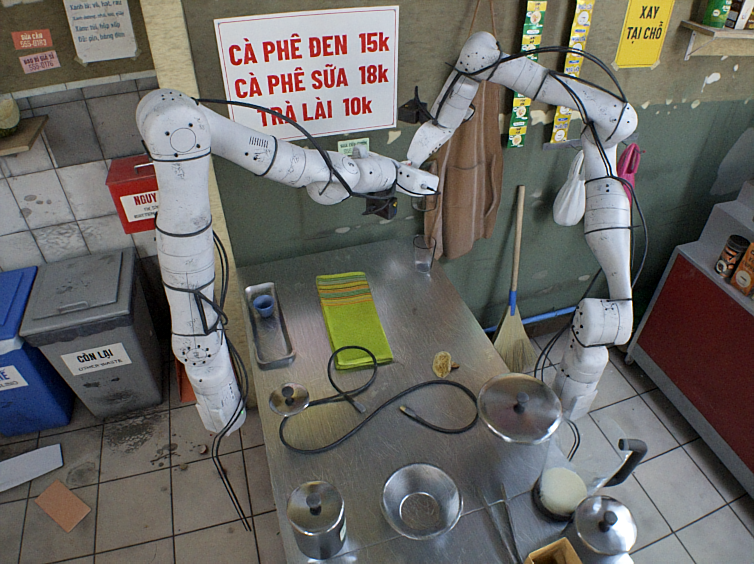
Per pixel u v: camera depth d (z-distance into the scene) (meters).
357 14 1.280
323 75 1.357
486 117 1.578
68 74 1.629
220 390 1.000
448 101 1.047
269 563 1.648
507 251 2.049
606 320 0.929
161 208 0.710
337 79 1.377
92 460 1.929
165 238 0.744
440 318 1.386
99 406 2.035
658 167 2.028
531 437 0.915
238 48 1.239
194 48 1.208
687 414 2.004
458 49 1.436
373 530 0.928
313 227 1.670
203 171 0.701
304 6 1.230
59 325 1.675
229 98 1.313
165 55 1.195
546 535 0.916
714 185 2.231
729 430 1.798
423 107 1.086
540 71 0.957
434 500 0.973
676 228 2.342
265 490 1.863
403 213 1.755
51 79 1.618
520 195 1.843
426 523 0.936
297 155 0.812
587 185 1.004
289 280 1.509
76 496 1.799
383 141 1.551
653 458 1.963
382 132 1.530
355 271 1.545
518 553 0.873
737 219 1.747
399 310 1.410
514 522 0.939
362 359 1.244
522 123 1.627
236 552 1.673
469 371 1.239
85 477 1.868
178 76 1.238
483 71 0.958
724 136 2.042
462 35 1.412
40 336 1.676
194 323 0.853
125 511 1.769
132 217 1.801
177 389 2.230
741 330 1.681
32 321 1.681
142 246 2.146
